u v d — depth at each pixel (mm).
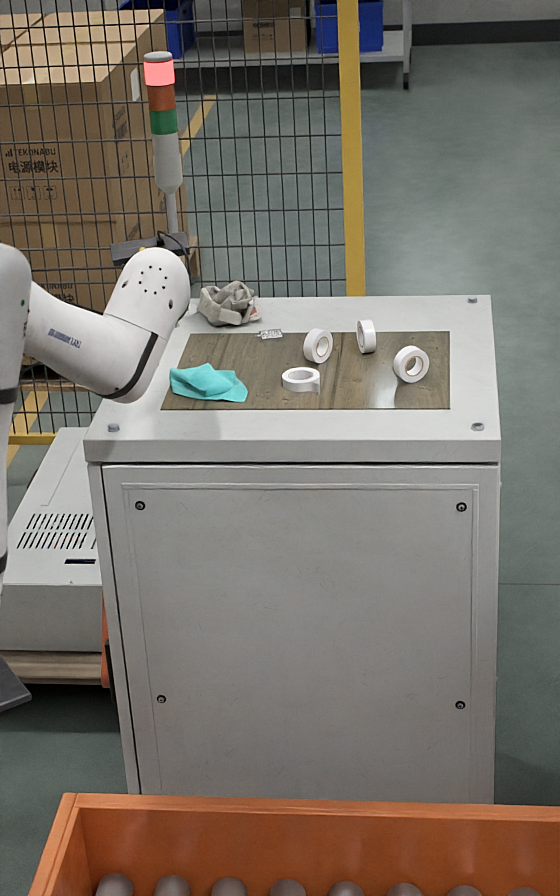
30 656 3366
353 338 2579
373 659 2423
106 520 2356
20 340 1718
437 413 2300
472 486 2252
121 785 3160
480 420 2270
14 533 3508
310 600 2382
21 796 3146
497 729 3260
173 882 2442
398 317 2662
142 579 2398
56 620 3339
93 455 2299
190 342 2604
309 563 2350
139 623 2437
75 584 3291
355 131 3790
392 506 2285
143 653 2465
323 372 2457
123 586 2408
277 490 2293
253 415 2330
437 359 2479
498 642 3556
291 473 2277
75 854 2398
